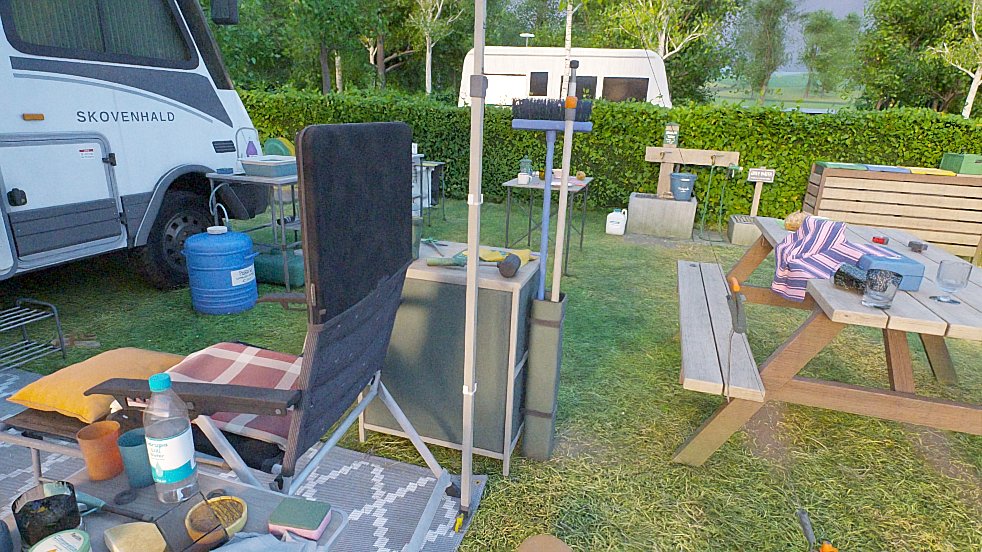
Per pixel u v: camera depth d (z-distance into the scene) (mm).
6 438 1360
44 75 2612
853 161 5816
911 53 24582
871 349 3141
